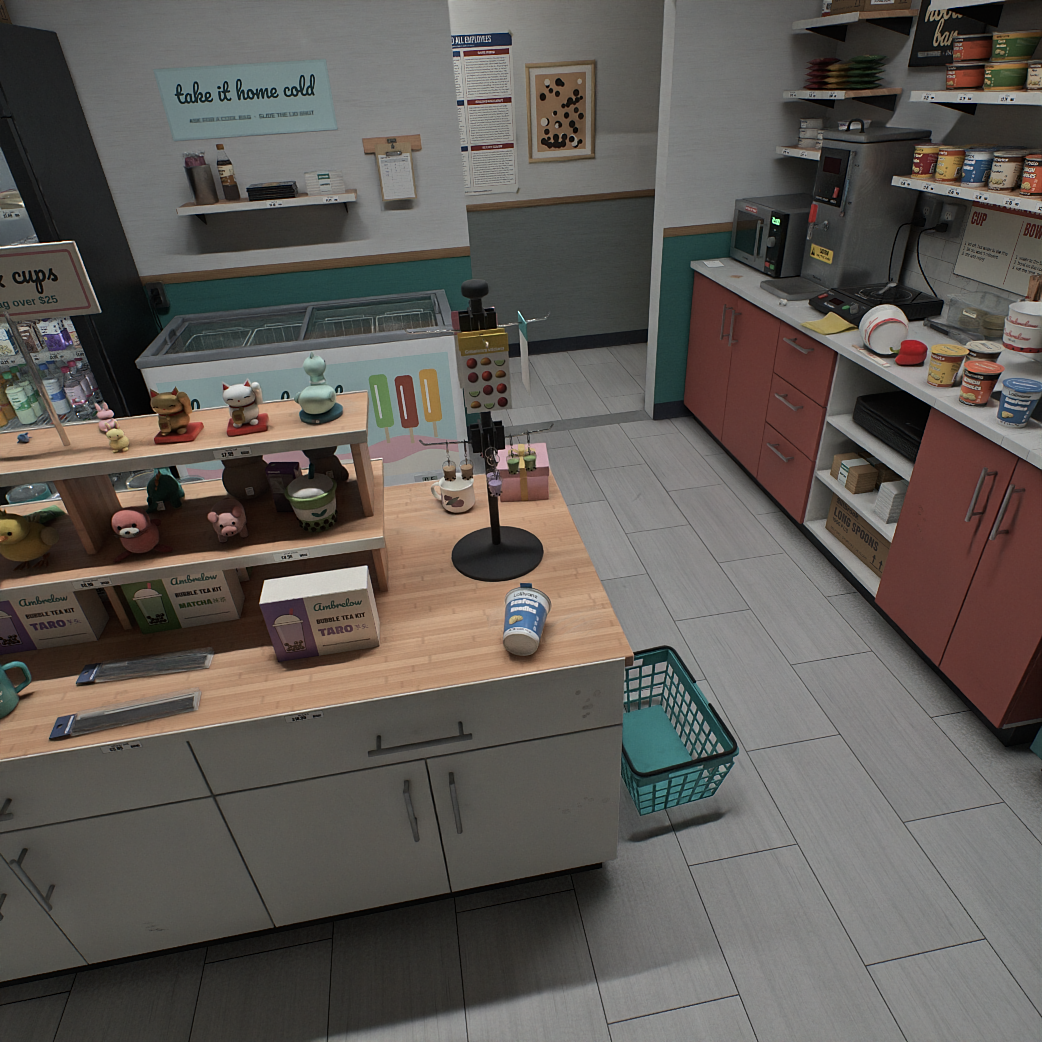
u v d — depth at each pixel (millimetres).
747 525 3098
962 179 2312
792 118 3342
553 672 1311
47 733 1243
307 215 3208
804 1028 1478
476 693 1328
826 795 1942
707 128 3302
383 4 2844
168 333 2992
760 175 3458
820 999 1522
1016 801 1895
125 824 1355
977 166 2256
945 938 1613
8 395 2824
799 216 3035
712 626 2553
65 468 1247
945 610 2117
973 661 2031
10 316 1191
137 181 3025
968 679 2061
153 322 3287
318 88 2955
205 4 2749
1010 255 2415
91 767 1261
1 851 1337
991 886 1707
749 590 2715
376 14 2858
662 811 1928
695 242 3579
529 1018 1522
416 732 1357
